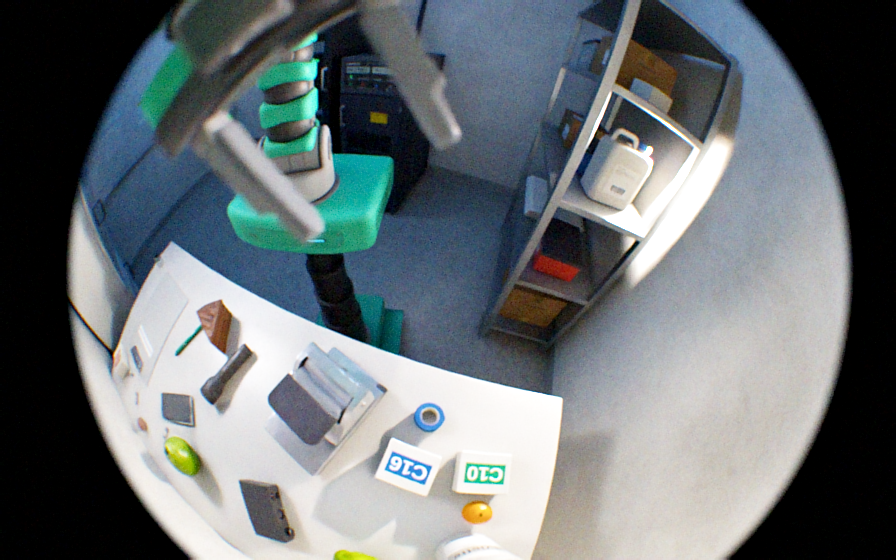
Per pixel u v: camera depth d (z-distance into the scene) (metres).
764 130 0.194
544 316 1.409
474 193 2.472
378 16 0.058
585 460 0.739
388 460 0.328
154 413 0.185
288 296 1.429
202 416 0.277
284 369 0.415
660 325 0.662
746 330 0.306
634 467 0.492
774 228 0.234
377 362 0.473
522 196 1.551
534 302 1.334
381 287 1.618
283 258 1.592
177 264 0.459
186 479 0.139
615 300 0.985
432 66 0.082
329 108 1.440
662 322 0.657
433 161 2.461
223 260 1.448
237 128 0.072
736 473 0.132
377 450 0.369
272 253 1.596
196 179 1.797
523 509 0.330
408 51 0.074
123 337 0.211
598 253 1.258
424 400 0.445
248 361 0.398
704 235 0.530
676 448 0.382
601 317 1.059
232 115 1.584
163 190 1.273
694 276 0.554
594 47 0.728
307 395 0.312
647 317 0.743
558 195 0.779
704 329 0.464
